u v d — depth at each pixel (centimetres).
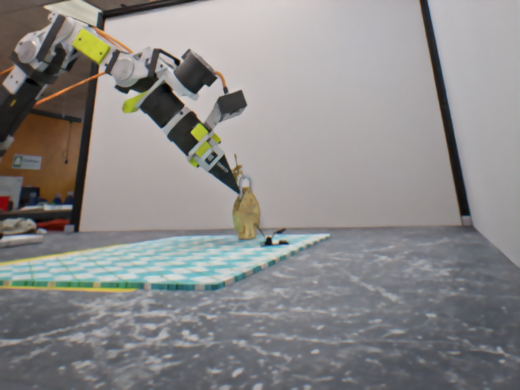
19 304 30.8
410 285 32.5
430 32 110.1
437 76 105.6
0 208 605.6
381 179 102.9
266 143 115.6
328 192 105.8
